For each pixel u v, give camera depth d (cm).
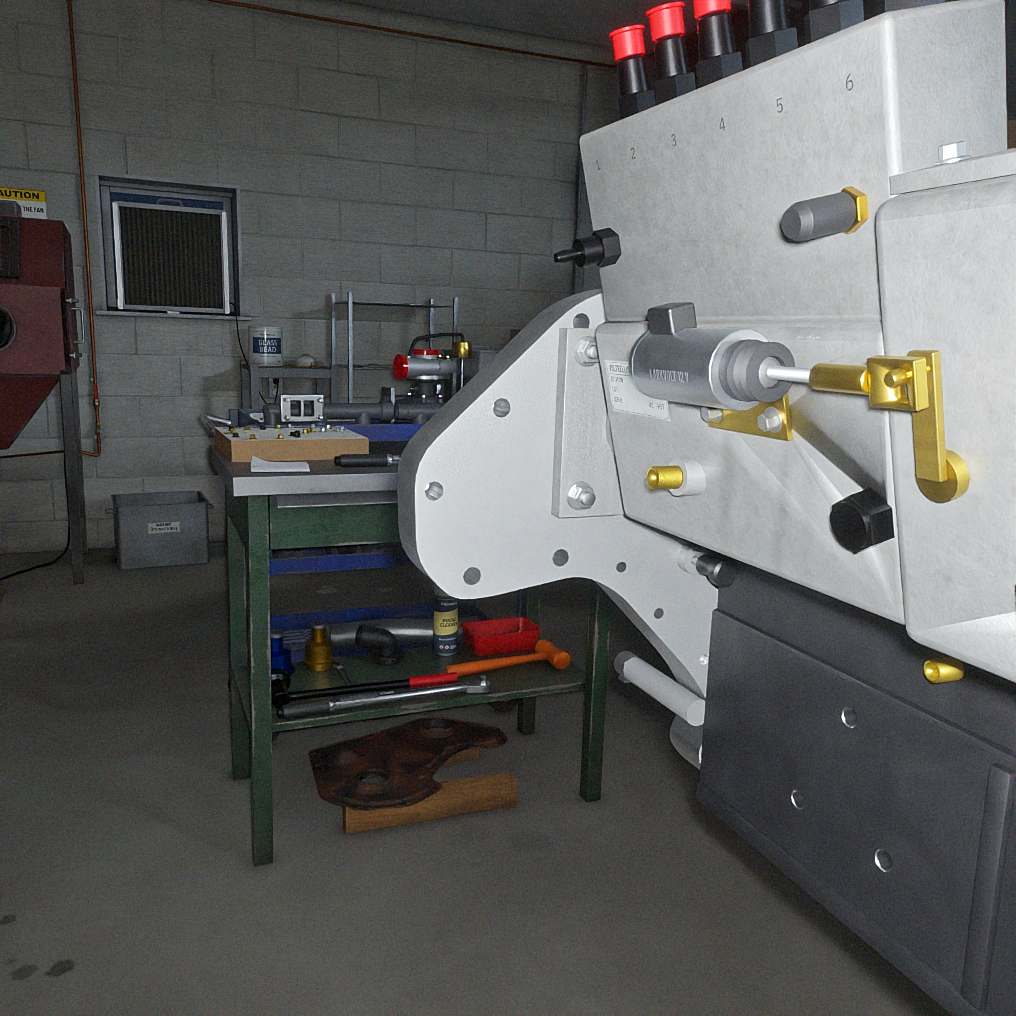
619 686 301.5
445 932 176.8
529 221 513.7
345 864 197.7
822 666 63.0
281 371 438.0
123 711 270.9
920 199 33.5
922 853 55.9
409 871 195.9
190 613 362.4
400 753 231.6
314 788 229.3
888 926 58.7
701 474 52.5
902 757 56.9
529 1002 159.5
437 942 173.9
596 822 217.7
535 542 67.4
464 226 500.0
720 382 42.1
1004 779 49.8
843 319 40.6
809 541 45.5
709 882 195.8
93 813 215.5
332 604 379.5
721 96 43.8
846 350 39.5
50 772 234.1
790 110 40.0
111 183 446.5
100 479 454.3
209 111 441.6
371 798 208.5
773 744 68.2
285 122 455.4
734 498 50.5
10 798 221.4
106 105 425.1
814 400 42.2
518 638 241.9
